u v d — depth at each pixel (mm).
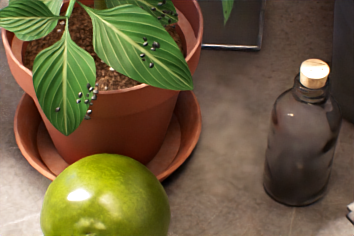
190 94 622
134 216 503
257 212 585
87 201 502
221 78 661
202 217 583
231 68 667
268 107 643
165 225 524
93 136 554
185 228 577
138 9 450
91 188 505
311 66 526
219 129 630
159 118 562
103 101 515
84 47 564
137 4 482
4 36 538
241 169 608
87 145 565
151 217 509
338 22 585
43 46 567
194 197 593
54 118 448
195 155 615
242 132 628
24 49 568
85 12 587
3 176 602
